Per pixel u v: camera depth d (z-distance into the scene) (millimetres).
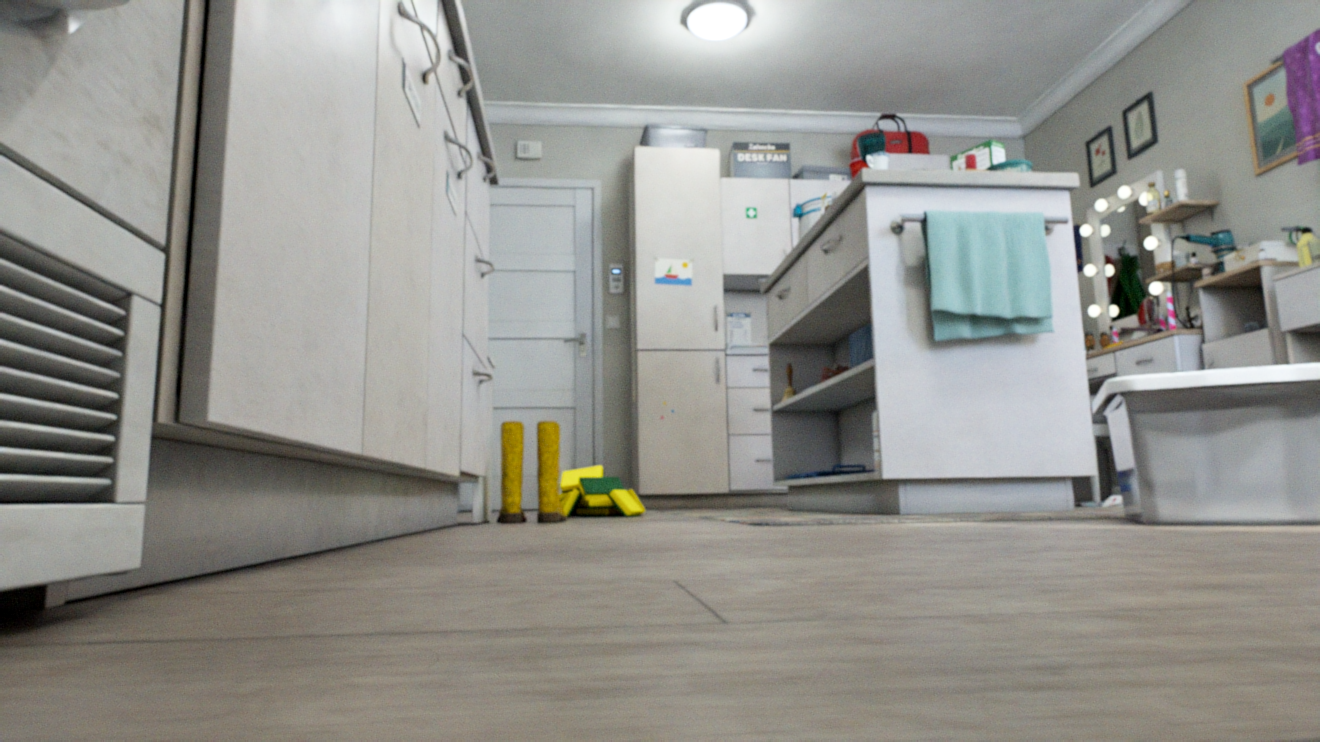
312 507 904
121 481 430
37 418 378
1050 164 5378
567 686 240
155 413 469
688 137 5028
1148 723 192
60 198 379
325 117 723
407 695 233
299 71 654
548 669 265
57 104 377
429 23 1244
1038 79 5113
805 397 2843
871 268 2166
